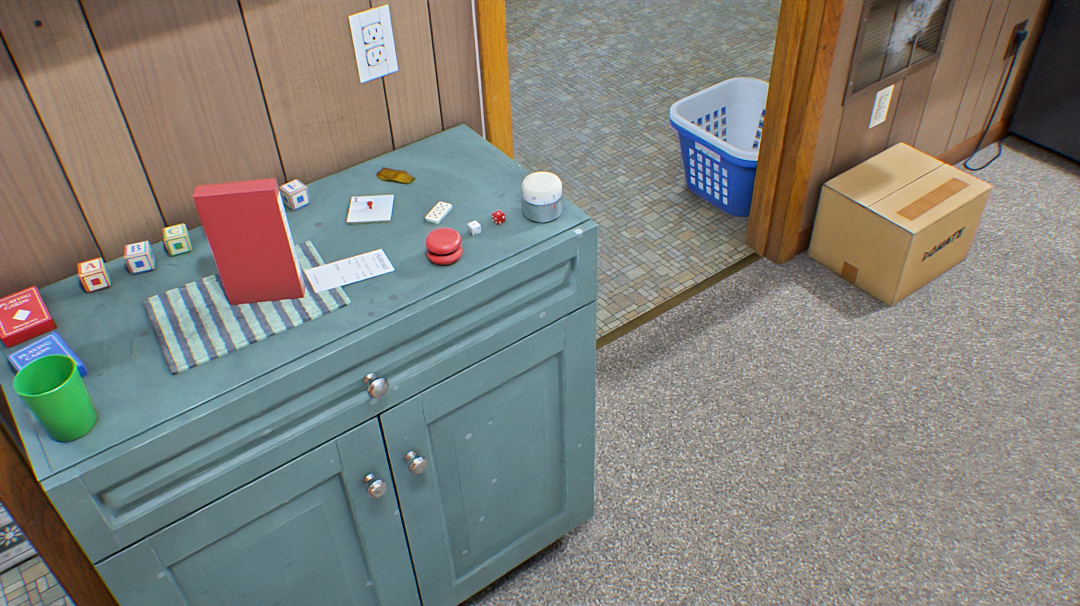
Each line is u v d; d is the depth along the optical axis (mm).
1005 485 2016
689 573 1879
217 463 1195
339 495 1382
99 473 1079
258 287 1256
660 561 1903
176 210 1393
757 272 2604
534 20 3954
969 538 1917
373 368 1271
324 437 1282
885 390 2243
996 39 2707
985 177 2922
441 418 1432
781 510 1988
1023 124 2995
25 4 1122
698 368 2324
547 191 1364
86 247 1338
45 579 1926
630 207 2871
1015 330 2386
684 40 3752
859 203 2409
